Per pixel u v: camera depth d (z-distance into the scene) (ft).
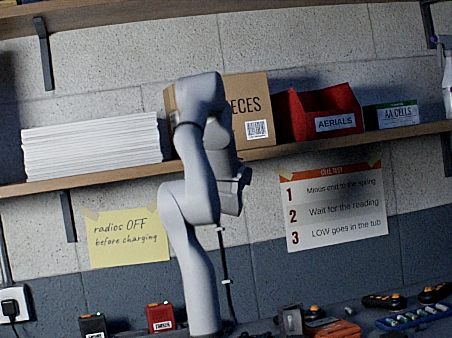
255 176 5.282
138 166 4.184
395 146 5.565
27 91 4.862
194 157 2.710
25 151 4.106
